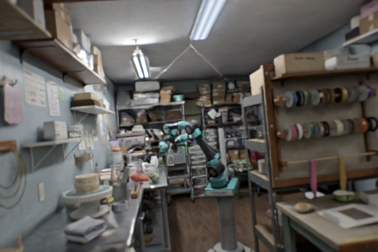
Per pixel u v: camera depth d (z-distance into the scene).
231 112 5.546
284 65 1.608
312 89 1.794
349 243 1.125
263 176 1.972
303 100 1.644
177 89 5.763
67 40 1.787
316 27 3.007
